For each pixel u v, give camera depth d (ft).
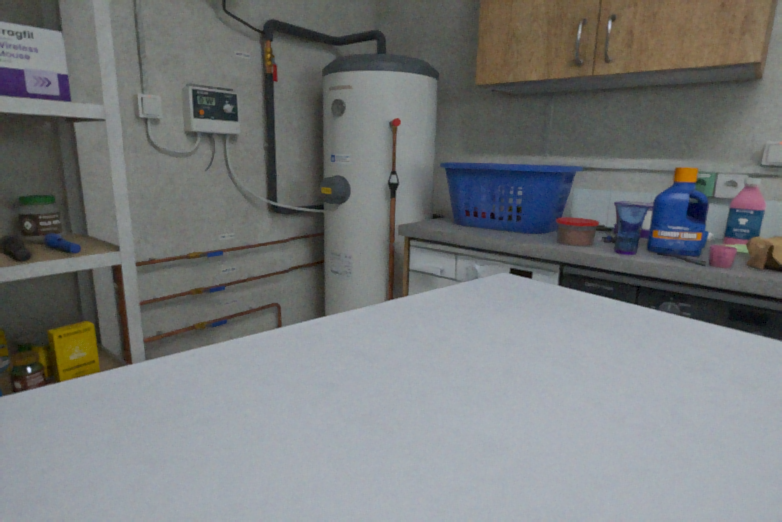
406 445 1.292
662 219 4.355
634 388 1.650
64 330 4.110
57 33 3.925
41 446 1.245
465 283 2.952
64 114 3.581
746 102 5.060
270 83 6.376
